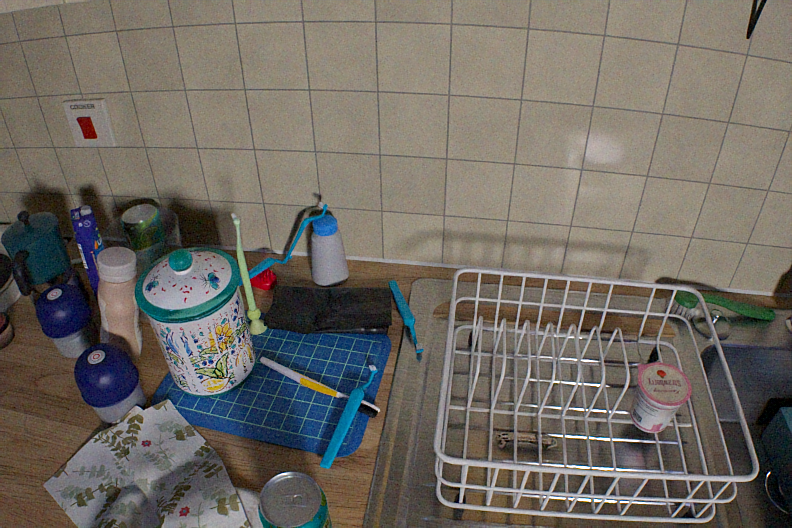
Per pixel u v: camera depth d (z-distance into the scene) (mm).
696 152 748
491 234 897
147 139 879
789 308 849
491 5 674
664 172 777
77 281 858
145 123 860
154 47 773
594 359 784
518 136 784
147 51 779
